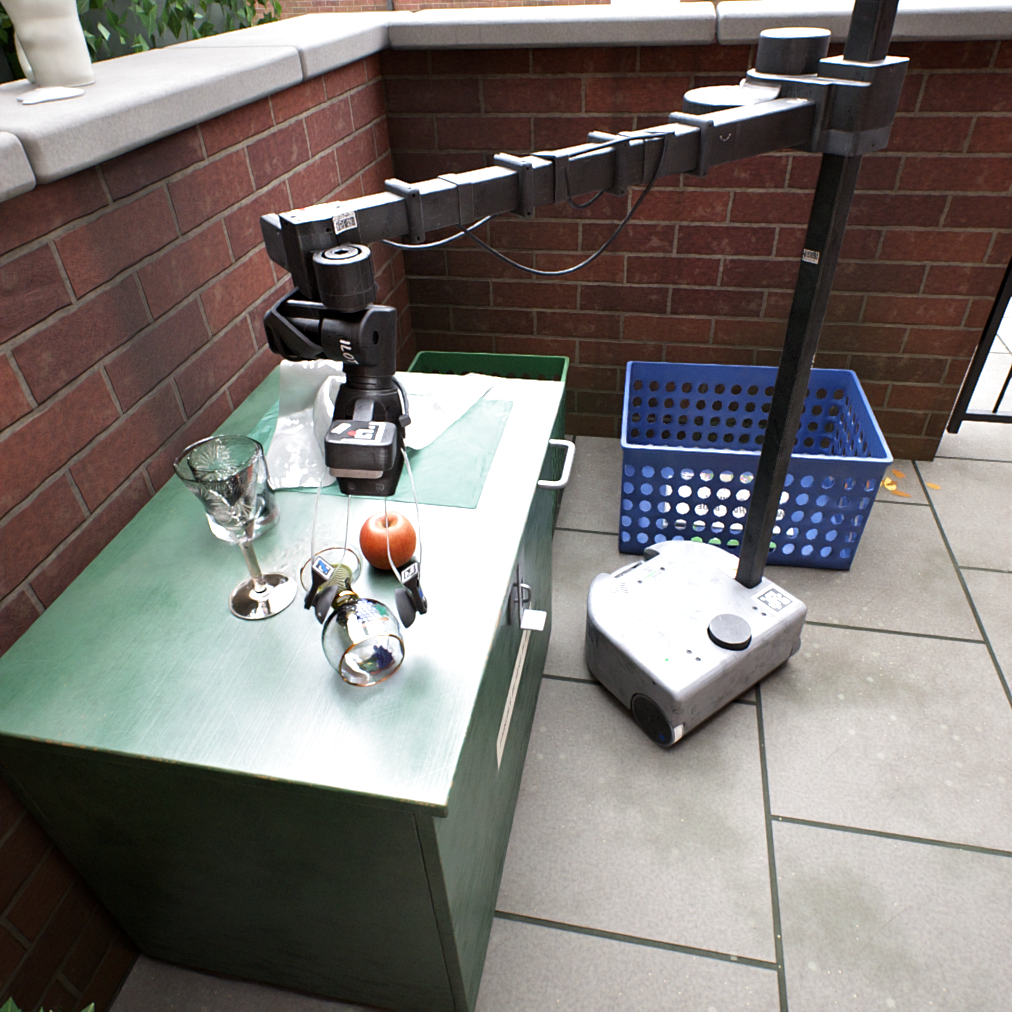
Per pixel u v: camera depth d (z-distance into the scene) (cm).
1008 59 141.8
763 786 123.8
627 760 128.5
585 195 171.8
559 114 162.5
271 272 126.2
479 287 190.5
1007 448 199.3
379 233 65.0
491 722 89.3
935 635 148.4
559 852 116.1
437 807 60.3
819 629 150.7
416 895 74.6
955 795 121.3
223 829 73.9
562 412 184.5
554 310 190.3
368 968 89.6
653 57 152.7
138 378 95.9
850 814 119.4
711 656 125.6
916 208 160.2
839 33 142.4
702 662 124.6
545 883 112.4
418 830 66.3
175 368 103.1
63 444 84.5
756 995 99.7
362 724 66.7
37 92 86.4
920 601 155.9
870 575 162.6
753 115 84.2
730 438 203.0
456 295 193.0
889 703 136.0
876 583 160.6
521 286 188.1
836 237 99.4
